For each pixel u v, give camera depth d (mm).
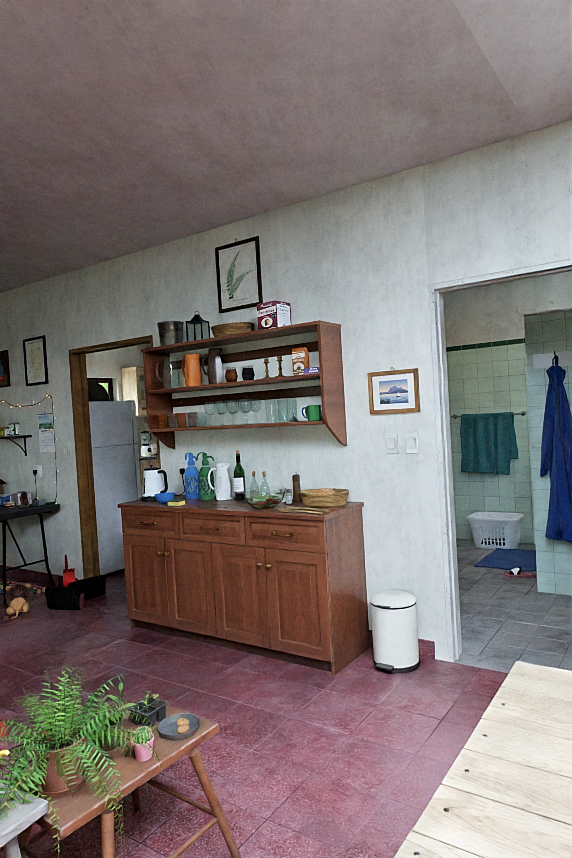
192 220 3803
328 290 3504
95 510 5076
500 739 1108
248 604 3390
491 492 5907
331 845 1892
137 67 2134
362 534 3426
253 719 2707
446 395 3247
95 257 4509
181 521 3661
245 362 3885
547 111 2639
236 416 3951
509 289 5720
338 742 2478
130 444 5664
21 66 2088
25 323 5276
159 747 1798
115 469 5499
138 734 1735
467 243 3028
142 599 3903
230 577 3457
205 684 3093
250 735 2573
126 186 3196
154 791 2222
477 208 2991
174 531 3711
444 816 909
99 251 4360
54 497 5159
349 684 2997
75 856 1909
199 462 4163
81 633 3966
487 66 2258
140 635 3864
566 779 980
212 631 3558
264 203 3575
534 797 940
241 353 3876
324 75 2254
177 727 1901
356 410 3438
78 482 4956
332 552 3133
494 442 5802
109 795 1579
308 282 3580
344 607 3218
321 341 3278
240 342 3870
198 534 3593
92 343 4762
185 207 3564
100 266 4659
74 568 4923
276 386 3753
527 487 5710
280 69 2198
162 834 1988
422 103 2505
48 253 4335
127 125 2544
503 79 2356
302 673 3156
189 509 3594
